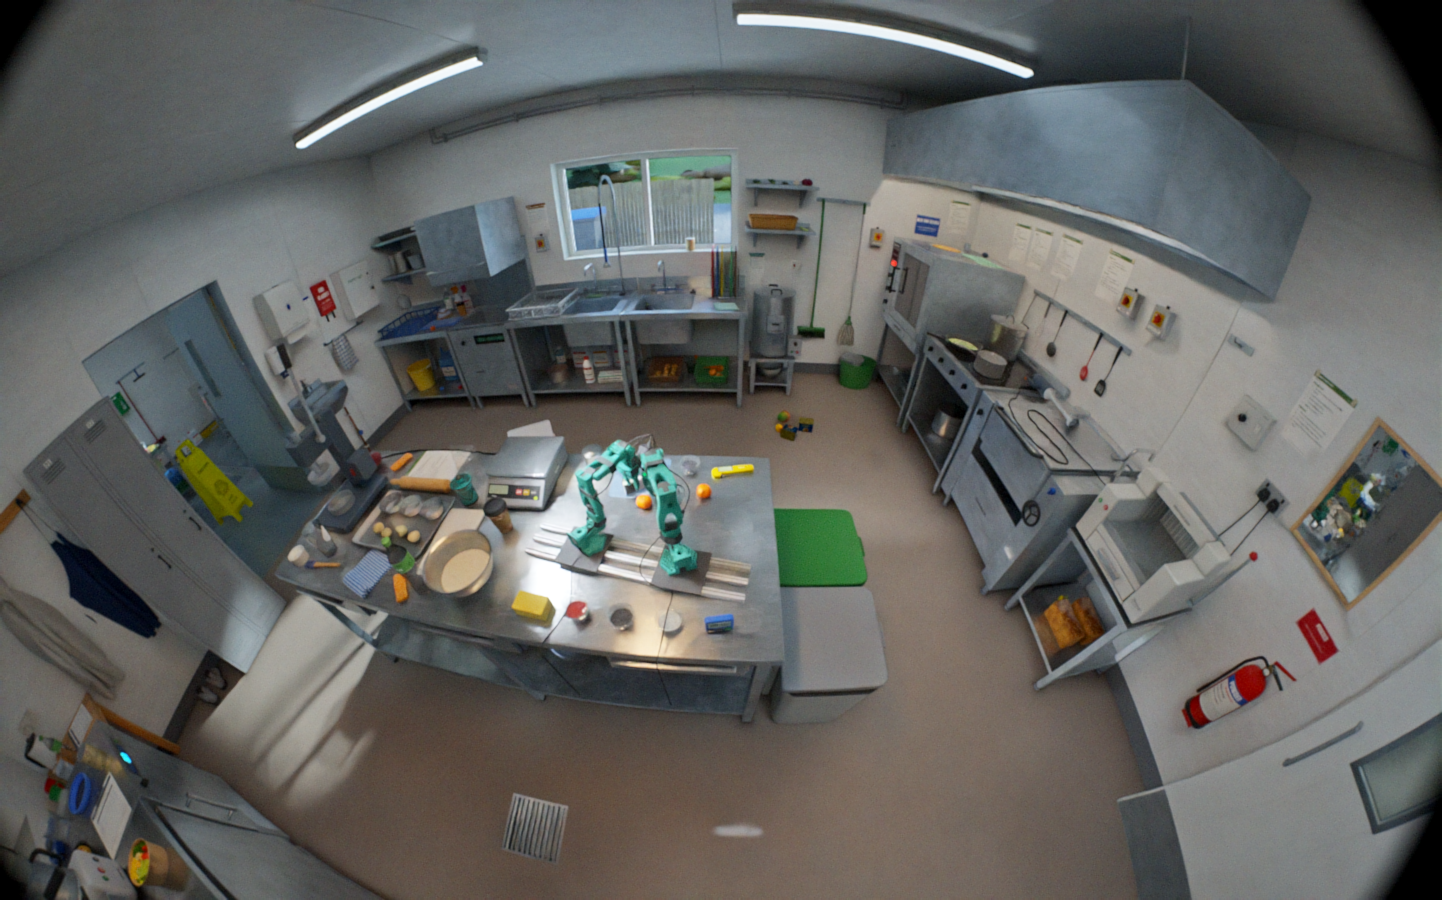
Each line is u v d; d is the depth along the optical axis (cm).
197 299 136.2
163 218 82.3
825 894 95.2
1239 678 57.4
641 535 123.3
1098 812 90.1
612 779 134.0
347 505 124.6
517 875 98.7
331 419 117.1
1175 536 105.5
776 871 104.3
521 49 125.7
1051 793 105.0
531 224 300.2
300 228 193.8
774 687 151.5
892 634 180.7
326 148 165.8
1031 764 118.0
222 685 123.2
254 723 117.2
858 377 354.1
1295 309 43.6
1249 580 67.9
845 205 278.2
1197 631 89.5
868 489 261.4
